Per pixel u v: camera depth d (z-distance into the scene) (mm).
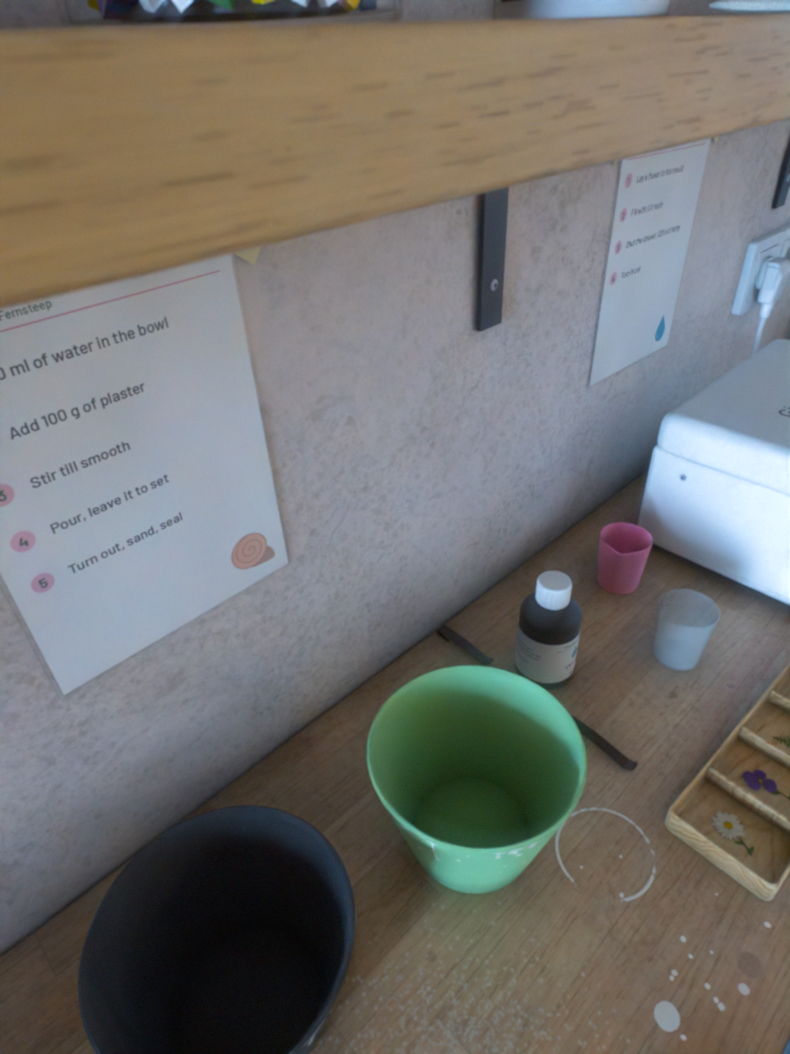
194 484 361
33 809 374
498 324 495
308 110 85
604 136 131
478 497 571
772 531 575
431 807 457
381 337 417
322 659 507
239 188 83
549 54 111
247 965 383
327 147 89
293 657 482
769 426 575
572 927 397
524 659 533
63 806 388
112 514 334
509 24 104
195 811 467
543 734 429
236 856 377
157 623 381
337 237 364
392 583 532
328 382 401
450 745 463
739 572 615
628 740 501
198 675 422
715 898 408
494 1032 357
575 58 116
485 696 448
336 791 475
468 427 520
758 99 169
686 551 646
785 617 599
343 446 432
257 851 376
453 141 104
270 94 81
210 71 75
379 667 568
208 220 82
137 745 410
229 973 380
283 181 87
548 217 486
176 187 78
